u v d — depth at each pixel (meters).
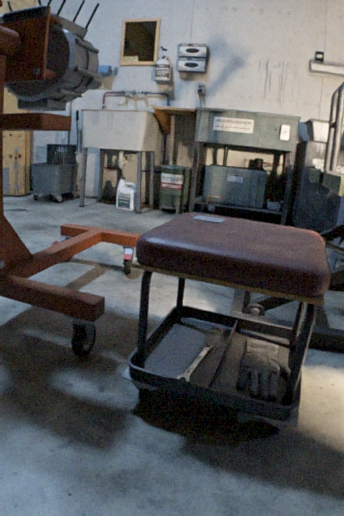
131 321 1.194
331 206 2.528
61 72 0.959
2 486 0.542
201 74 3.049
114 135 2.868
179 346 0.901
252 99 2.996
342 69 2.601
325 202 2.533
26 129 0.702
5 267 1.030
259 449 0.682
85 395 0.816
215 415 0.781
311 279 0.560
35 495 0.536
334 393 0.866
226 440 0.706
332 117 1.225
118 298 1.363
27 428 0.690
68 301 0.917
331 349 1.086
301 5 2.628
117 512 0.525
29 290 0.952
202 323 1.030
